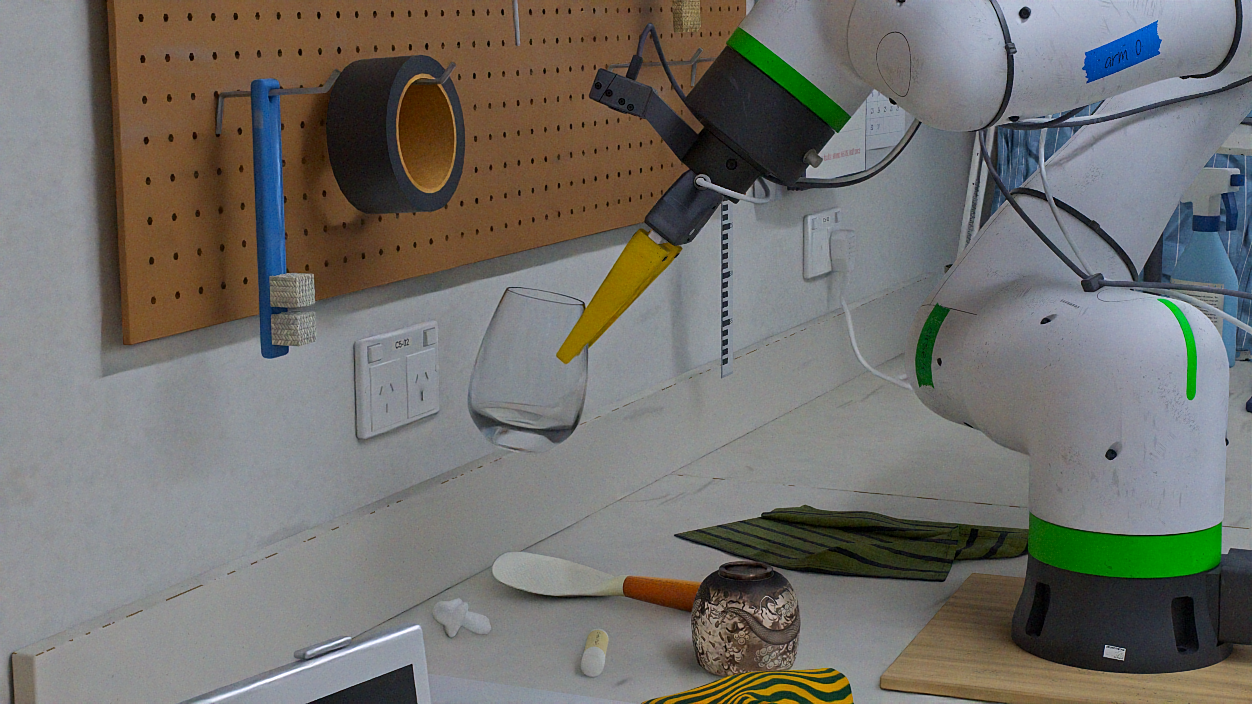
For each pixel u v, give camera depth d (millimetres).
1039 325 1490
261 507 1477
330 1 1478
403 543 1622
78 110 1271
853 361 2616
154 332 1317
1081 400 1435
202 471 1410
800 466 2133
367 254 1544
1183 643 1462
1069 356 1446
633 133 1963
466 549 1717
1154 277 2895
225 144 1374
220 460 1429
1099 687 1411
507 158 1736
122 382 1326
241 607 1427
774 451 2204
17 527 1244
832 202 2566
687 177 1470
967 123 1366
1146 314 1428
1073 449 1444
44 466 1263
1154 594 1440
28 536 1254
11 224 1223
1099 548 1443
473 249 1692
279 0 1420
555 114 1812
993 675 1437
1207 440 1437
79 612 1302
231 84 1376
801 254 2475
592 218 1893
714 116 1464
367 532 1572
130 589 1347
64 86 1258
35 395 1252
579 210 1867
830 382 2539
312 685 546
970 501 1980
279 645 1473
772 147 1462
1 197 1214
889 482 2059
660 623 1598
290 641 1485
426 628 1589
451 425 1722
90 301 1293
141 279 1302
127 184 1284
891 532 1839
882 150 2737
